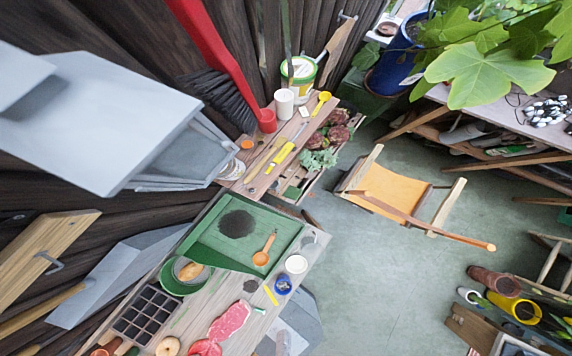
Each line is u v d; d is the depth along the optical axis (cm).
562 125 81.4
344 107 120.6
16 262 19.1
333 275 136.0
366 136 162.3
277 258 65.2
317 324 103.3
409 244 141.7
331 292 133.3
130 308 58.6
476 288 135.1
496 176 155.1
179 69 21.8
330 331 127.7
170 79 22.3
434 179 153.9
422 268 137.8
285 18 18.9
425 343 126.7
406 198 108.2
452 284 135.5
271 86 45.6
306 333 102.3
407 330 128.4
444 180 153.8
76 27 13.1
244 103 25.8
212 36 14.0
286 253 62.8
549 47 77.3
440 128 125.4
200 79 16.7
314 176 120.1
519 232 144.7
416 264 138.4
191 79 17.1
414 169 155.7
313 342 101.3
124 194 27.8
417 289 134.4
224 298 62.4
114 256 32.6
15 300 24.2
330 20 50.7
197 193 51.2
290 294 62.9
